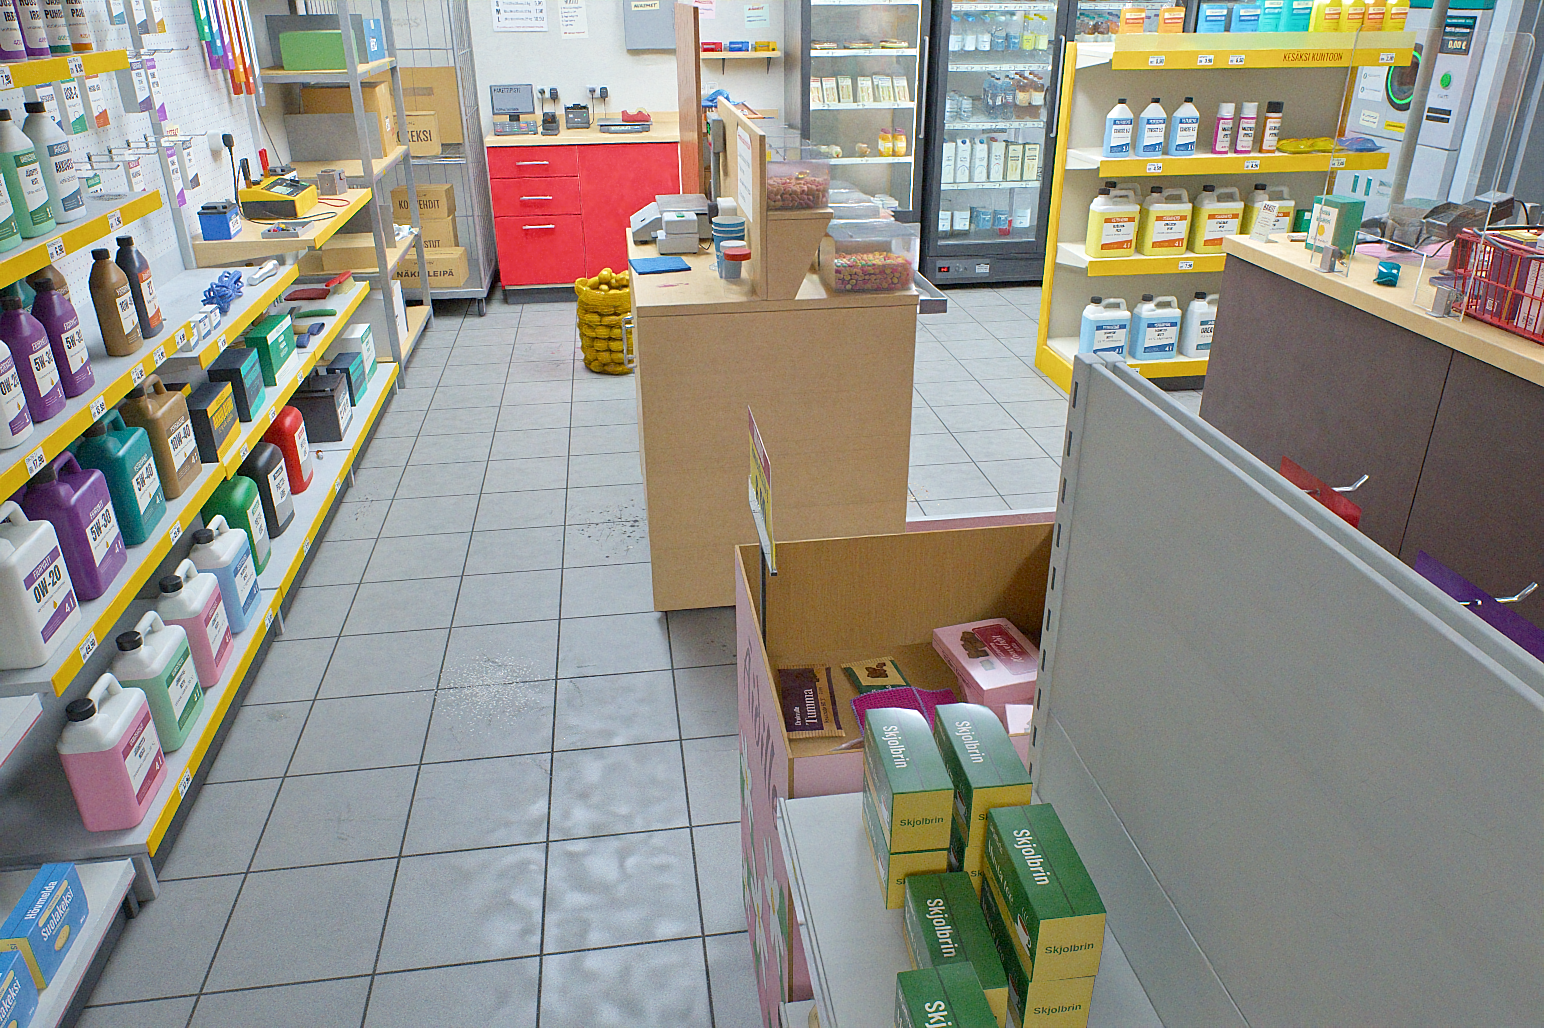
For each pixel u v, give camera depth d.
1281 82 4.698
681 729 2.633
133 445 2.372
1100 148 4.667
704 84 6.279
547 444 4.274
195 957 2.018
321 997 1.937
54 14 2.158
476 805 2.392
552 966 1.997
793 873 1.131
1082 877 0.912
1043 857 0.933
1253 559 0.768
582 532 3.584
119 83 2.933
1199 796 0.866
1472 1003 0.587
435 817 2.358
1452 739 0.589
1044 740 1.195
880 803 1.066
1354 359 2.806
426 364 5.188
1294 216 4.967
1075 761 1.113
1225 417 3.429
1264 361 3.200
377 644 2.980
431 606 3.161
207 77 3.836
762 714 1.562
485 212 6.175
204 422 2.801
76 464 2.208
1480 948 0.579
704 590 3.083
